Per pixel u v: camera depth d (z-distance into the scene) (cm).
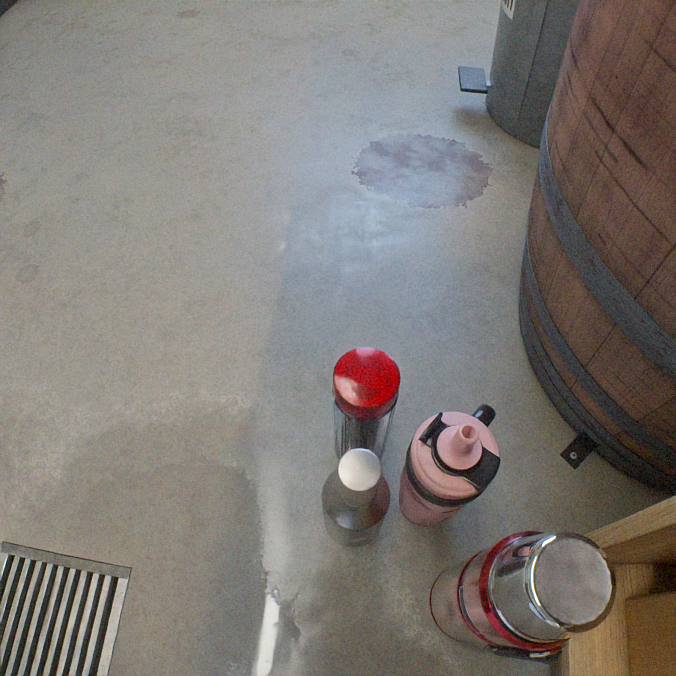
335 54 122.0
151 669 53.5
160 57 123.7
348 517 49.7
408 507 59.0
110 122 108.5
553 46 81.9
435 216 90.7
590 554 31.2
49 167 100.7
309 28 130.1
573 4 73.9
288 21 132.7
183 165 99.2
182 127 106.2
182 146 102.6
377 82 114.6
